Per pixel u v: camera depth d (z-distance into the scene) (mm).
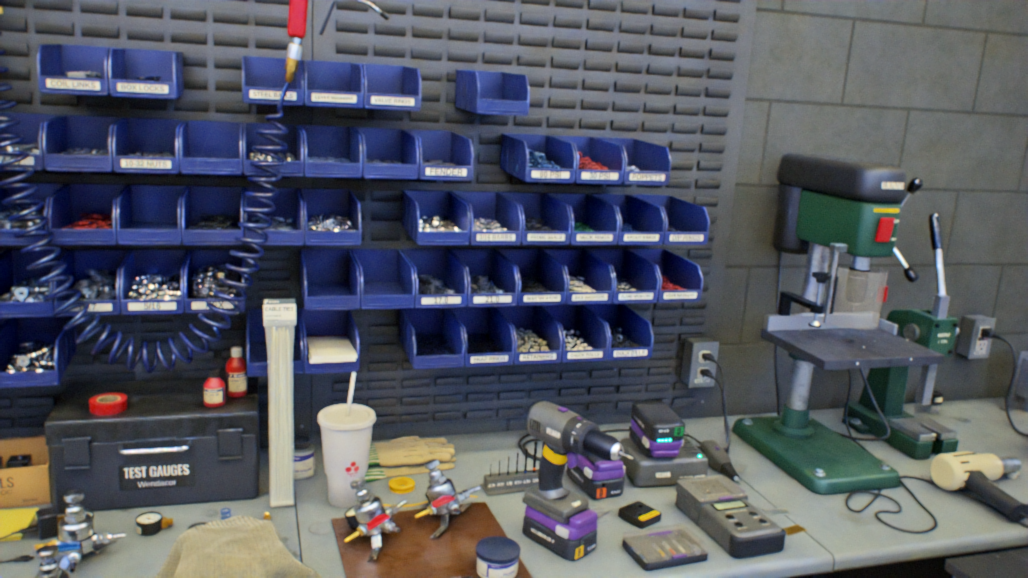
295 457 1698
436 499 1548
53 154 1405
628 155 1909
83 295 1559
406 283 1716
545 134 1852
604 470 1688
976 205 2267
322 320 1793
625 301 1789
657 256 1992
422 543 1495
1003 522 1710
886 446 2056
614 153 1751
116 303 1491
